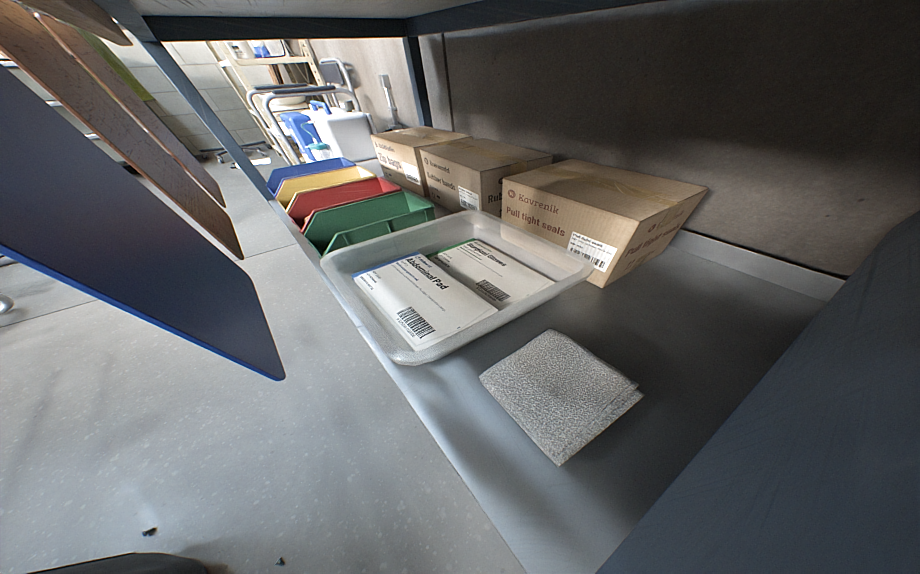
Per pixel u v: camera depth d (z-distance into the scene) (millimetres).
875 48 368
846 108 411
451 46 899
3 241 76
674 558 108
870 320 172
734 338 450
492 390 347
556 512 289
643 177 552
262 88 1573
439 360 440
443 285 513
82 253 99
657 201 462
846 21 372
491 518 287
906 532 63
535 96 778
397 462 576
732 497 116
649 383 396
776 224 547
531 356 379
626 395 336
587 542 270
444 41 921
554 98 740
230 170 2280
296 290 1029
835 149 440
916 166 395
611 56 591
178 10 582
